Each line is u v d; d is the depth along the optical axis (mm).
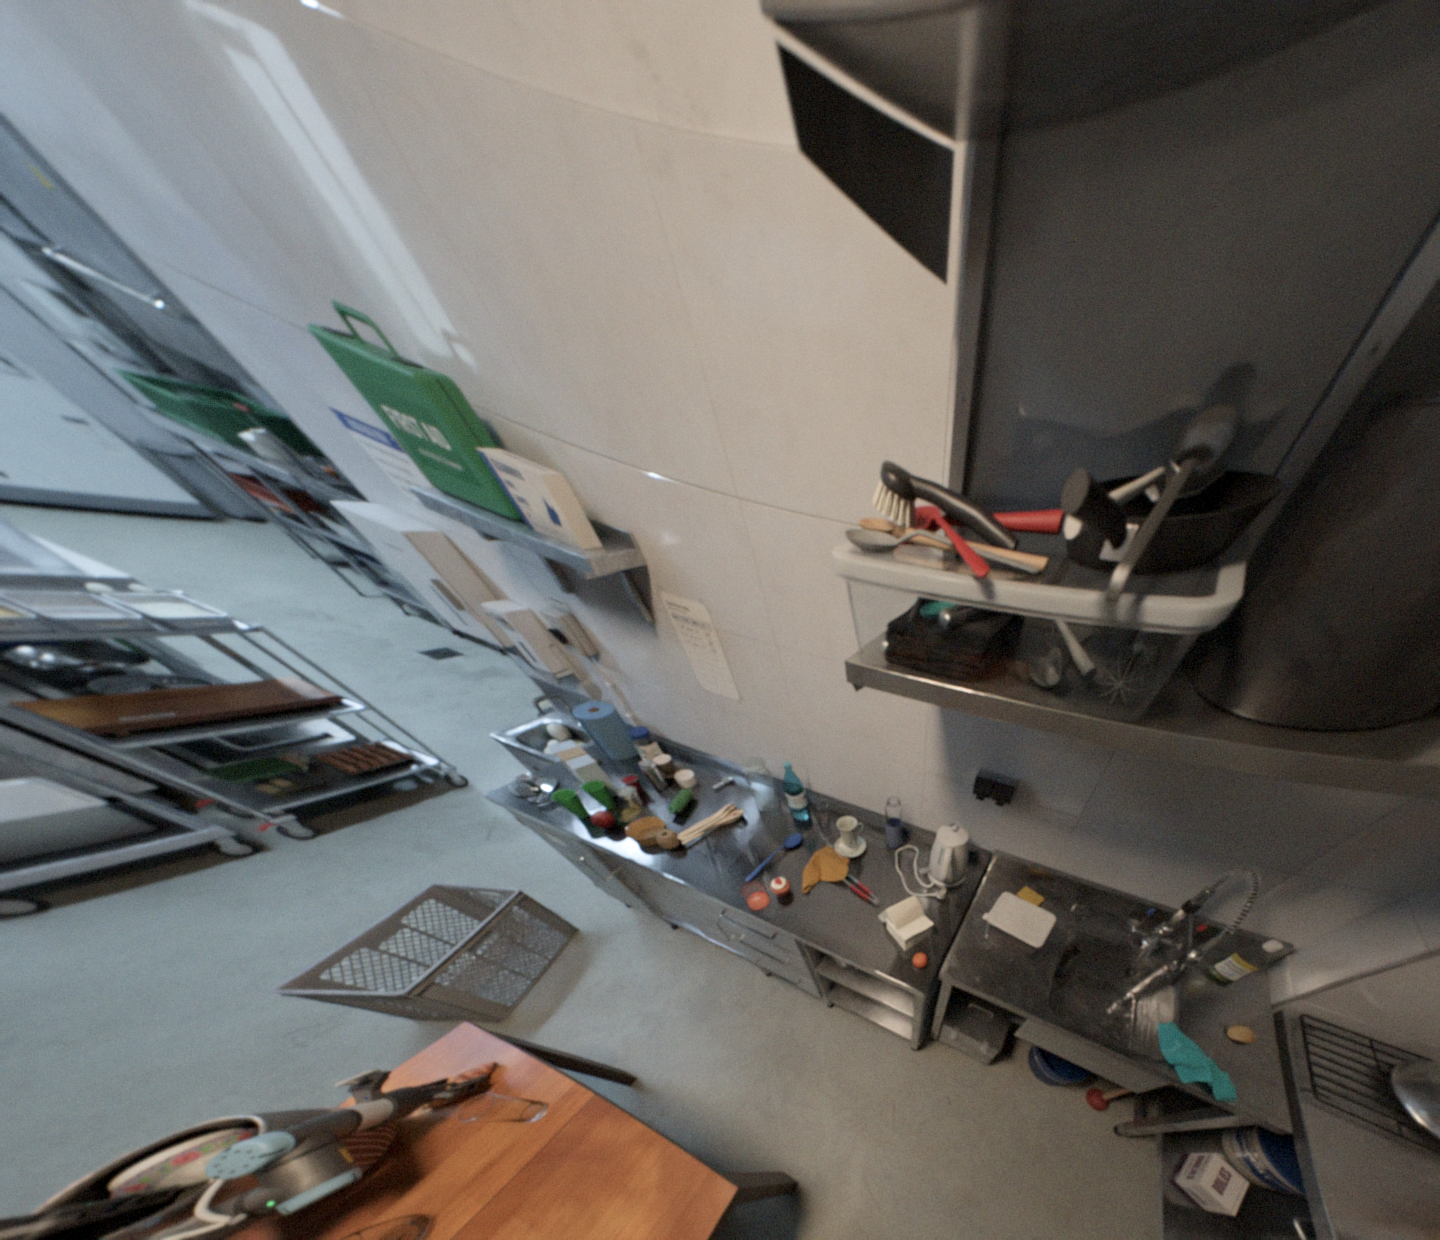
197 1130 954
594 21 791
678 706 1777
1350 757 551
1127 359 692
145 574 4555
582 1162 1054
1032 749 1166
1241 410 682
